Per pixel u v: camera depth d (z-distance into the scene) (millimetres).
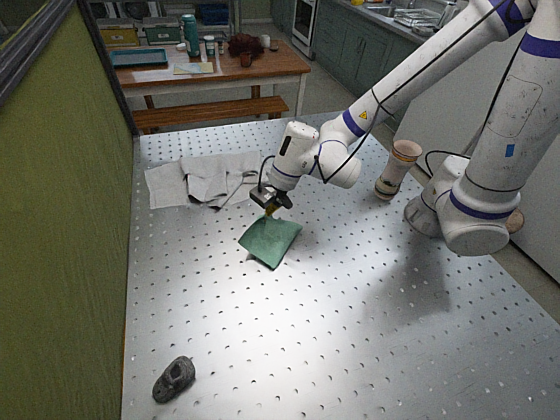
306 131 706
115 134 1067
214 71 2017
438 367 728
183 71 1977
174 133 1423
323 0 3612
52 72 650
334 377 701
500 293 886
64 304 508
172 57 2165
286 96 3390
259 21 5550
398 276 910
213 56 2212
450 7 2276
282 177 777
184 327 766
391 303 845
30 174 483
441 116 2158
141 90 1909
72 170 652
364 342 763
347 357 734
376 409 659
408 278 907
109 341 658
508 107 547
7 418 339
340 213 1093
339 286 875
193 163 1245
